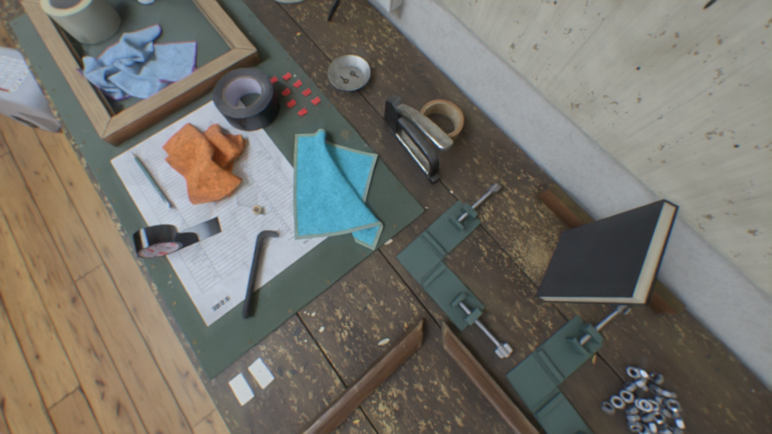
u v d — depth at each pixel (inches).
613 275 15.58
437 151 25.23
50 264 56.84
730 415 19.74
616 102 16.55
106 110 24.44
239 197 23.66
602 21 14.79
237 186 23.81
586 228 20.37
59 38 26.44
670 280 22.44
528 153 26.31
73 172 62.41
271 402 19.70
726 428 19.52
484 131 25.84
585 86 17.39
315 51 28.20
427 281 21.66
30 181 61.70
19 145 64.09
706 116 13.77
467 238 23.06
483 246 22.89
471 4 20.21
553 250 22.85
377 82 27.23
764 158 13.04
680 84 13.82
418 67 27.77
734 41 11.68
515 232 23.24
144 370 51.70
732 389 20.19
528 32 18.18
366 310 21.44
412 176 24.54
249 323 20.97
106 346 52.74
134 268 56.78
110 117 24.19
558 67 18.00
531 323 21.29
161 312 54.52
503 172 24.72
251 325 20.93
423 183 24.37
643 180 17.99
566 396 19.97
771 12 10.57
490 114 27.19
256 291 21.60
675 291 22.67
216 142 23.21
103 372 51.56
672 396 19.43
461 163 24.93
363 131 25.73
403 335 20.80
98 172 24.20
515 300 21.75
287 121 25.76
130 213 23.22
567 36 16.52
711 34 12.07
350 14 29.58
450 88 27.12
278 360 20.44
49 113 54.69
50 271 56.45
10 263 56.82
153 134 25.27
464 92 28.23
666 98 14.58
